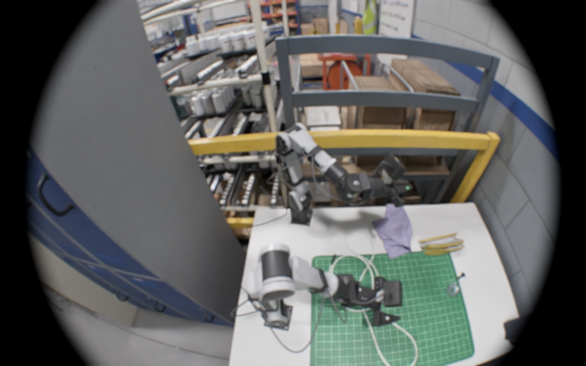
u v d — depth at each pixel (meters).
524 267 0.556
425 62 1.314
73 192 0.305
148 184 0.544
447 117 0.798
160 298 0.844
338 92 0.748
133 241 0.474
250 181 1.434
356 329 0.632
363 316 0.658
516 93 0.573
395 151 0.919
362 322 0.645
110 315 1.090
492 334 0.505
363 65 3.160
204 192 0.883
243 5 3.644
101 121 0.370
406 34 1.496
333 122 1.247
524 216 0.588
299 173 0.805
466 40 0.814
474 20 0.698
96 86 0.340
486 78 0.609
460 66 0.928
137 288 0.779
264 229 0.947
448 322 0.584
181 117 1.493
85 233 0.424
